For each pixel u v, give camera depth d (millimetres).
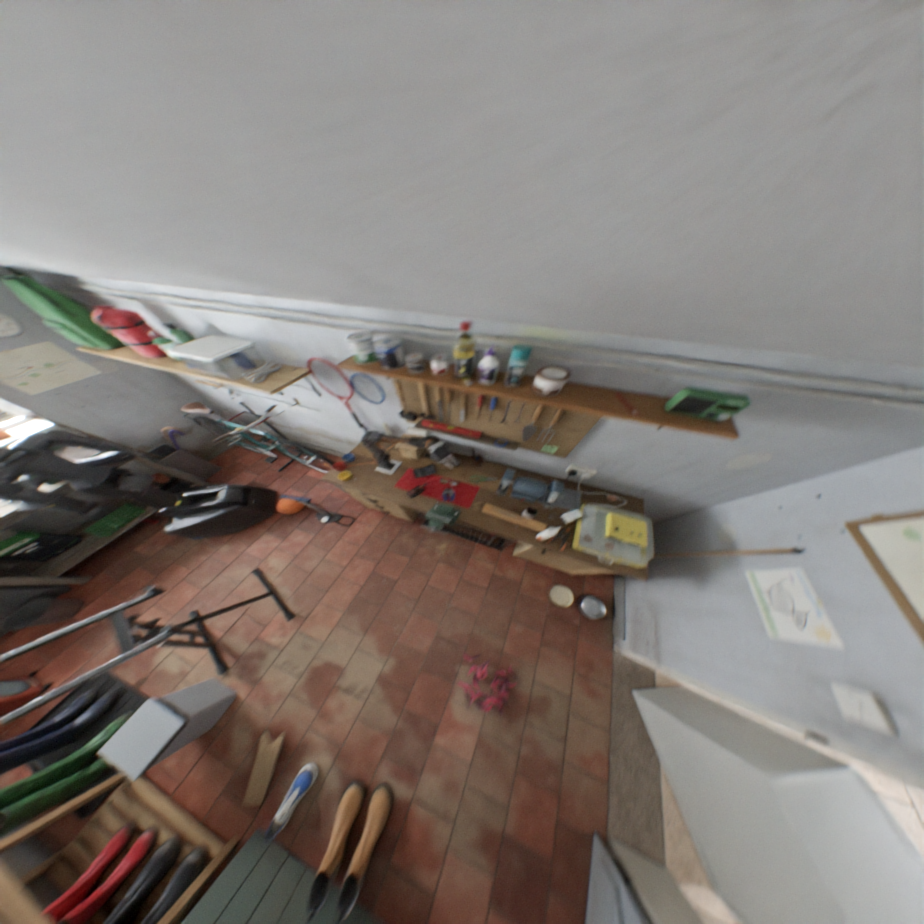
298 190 173
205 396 2415
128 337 1397
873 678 645
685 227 154
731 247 170
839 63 68
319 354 1277
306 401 1821
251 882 973
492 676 1503
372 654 1579
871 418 706
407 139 115
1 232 459
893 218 124
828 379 640
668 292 284
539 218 166
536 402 850
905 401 646
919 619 610
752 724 1088
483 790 1215
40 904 973
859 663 676
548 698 1436
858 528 774
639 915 847
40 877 1031
